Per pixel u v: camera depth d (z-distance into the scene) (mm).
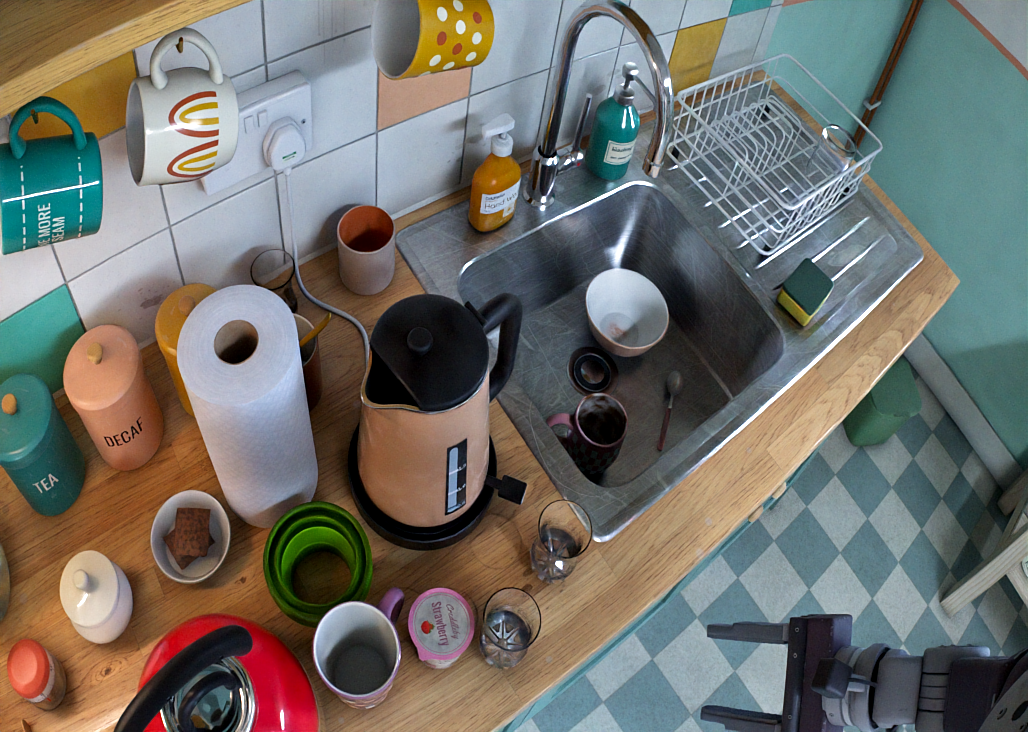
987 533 2011
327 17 769
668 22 1178
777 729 580
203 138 527
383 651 723
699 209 1199
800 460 956
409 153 1012
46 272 713
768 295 1115
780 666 1715
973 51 1729
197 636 619
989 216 1888
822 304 1129
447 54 642
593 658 1441
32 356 765
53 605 689
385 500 779
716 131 1225
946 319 2170
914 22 1876
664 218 1218
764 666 1712
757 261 1156
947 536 1988
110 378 713
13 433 652
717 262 1148
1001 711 271
